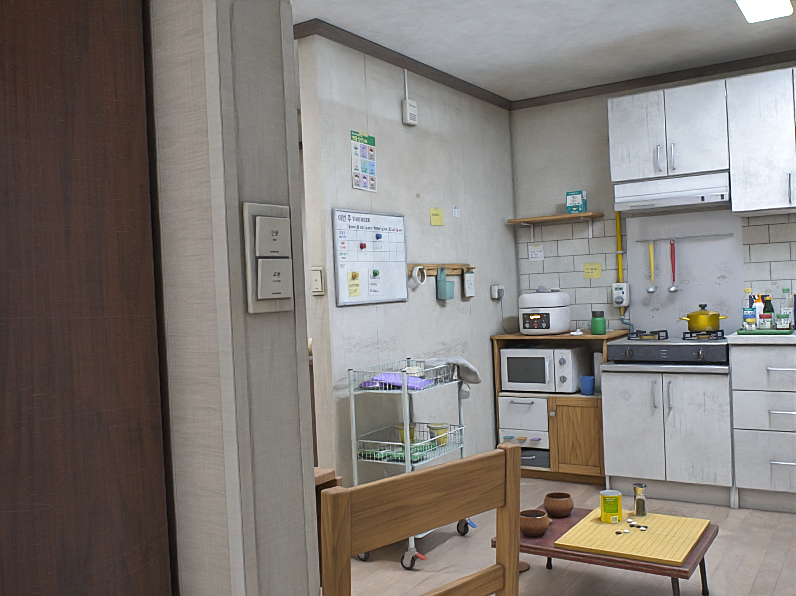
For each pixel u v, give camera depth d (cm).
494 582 130.1
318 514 184.3
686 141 391.9
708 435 367.1
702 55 391.7
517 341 470.7
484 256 444.6
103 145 78.0
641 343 385.2
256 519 81.0
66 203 74.3
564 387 426.7
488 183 452.2
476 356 432.1
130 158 80.8
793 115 363.7
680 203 395.1
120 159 79.7
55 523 72.1
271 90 85.1
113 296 78.5
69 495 73.5
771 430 353.4
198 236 80.9
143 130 82.3
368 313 344.6
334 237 324.0
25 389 70.1
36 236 71.5
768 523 339.3
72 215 74.8
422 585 289.5
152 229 85.1
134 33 81.6
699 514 357.6
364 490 110.0
